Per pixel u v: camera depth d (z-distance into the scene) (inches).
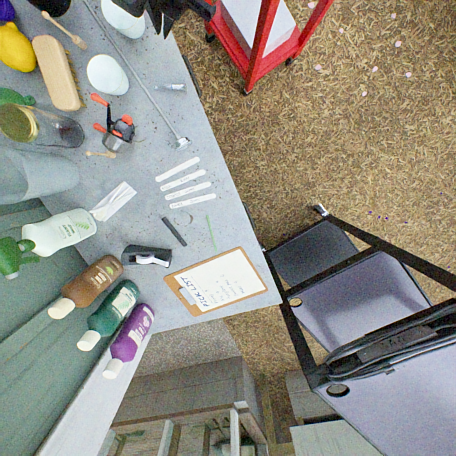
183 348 78.93
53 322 21.88
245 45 36.74
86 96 20.51
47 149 22.48
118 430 70.04
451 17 42.33
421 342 20.11
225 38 38.40
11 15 17.78
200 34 45.21
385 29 43.47
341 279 35.00
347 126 50.12
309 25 33.35
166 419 66.57
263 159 53.67
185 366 82.38
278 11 33.69
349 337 39.37
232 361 77.76
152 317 28.80
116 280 28.15
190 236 25.33
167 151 21.98
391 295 35.68
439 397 22.34
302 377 76.75
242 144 52.64
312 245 53.24
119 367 21.31
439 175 53.04
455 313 20.40
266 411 69.39
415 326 22.93
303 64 46.23
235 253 25.67
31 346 19.32
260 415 72.28
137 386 81.49
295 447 58.91
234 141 52.48
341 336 39.37
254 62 32.22
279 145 52.31
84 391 21.25
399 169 52.98
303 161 53.38
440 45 43.97
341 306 36.94
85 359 23.55
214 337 76.22
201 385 73.03
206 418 65.40
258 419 68.75
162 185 23.28
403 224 57.98
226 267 26.44
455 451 25.61
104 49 19.09
